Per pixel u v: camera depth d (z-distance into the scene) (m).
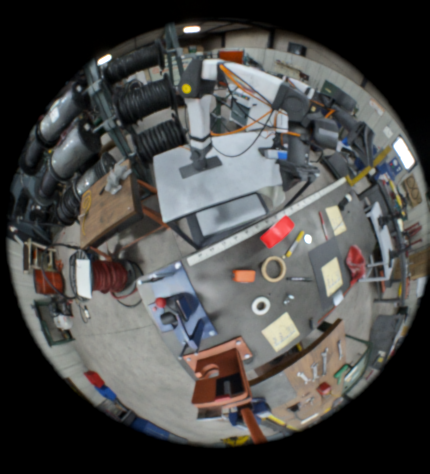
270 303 0.439
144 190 1.537
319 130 0.157
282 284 0.458
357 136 0.134
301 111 0.138
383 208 0.798
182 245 1.388
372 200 0.984
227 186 0.529
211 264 0.482
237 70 0.117
